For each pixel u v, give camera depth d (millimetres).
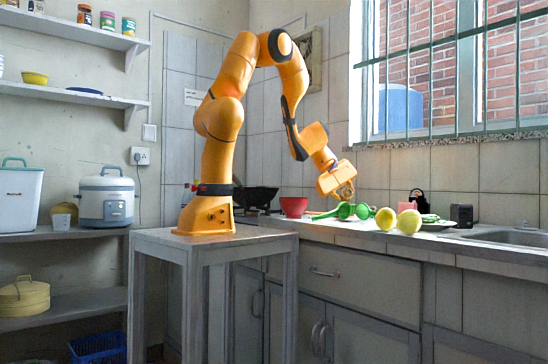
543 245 1170
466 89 1611
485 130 1461
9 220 1604
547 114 1393
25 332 1889
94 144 2089
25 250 1889
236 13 2668
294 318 1331
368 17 1910
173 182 2367
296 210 1479
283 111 1583
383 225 1135
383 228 1143
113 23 2019
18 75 1872
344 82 2005
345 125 1994
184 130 2413
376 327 1127
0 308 1633
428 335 998
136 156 2175
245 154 2705
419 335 1019
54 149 1968
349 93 1977
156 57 2307
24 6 1887
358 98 2022
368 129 2009
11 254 1853
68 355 2008
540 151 1304
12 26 1849
